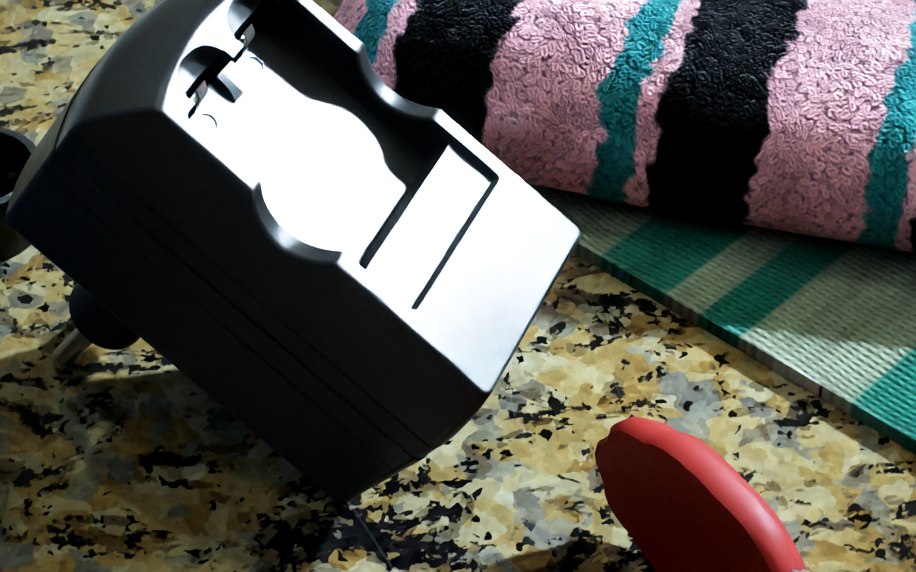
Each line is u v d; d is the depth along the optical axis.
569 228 0.397
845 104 0.435
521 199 0.393
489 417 0.415
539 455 0.408
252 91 0.381
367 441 0.383
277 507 0.397
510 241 0.387
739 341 0.428
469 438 0.411
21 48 0.500
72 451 0.407
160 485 0.401
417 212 0.380
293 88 0.387
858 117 0.433
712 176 0.438
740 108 0.437
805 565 0.389
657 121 0.438
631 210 0.455
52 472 0.403
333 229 0.377
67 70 0.494
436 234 0.380
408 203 0.380
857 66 0.440
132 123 0.359
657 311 0.437
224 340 0.381
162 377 0.422
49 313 0.435
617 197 0.449
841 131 0.433
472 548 0.391
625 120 0.439
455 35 0.445
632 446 0.378
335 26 0.388
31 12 0.510
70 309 0.406
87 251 0.381
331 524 0.395
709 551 0.373
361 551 0.390
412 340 0.365
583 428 0.413
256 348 0.379
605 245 0.447
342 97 0.392
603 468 0.388
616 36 0.444
